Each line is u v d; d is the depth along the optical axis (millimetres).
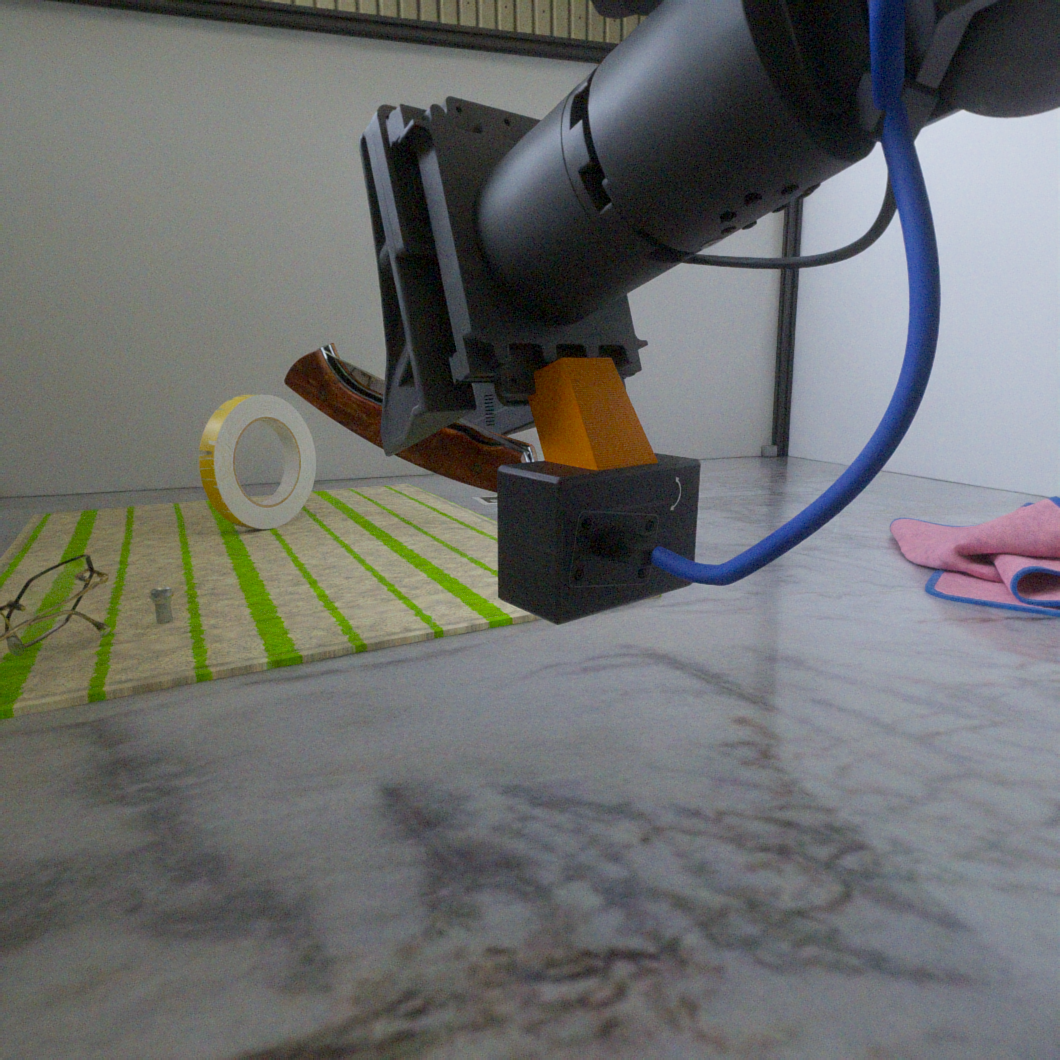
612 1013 158
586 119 196
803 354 1124
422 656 361
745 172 169
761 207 182
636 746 270
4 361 864
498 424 315
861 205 986
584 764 259
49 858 214
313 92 900
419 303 241
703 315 1109
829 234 1049
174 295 900
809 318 1104
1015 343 788
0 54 807
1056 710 294
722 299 1113
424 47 926
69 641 381
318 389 318
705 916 186
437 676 337
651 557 211
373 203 250
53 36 817
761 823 223
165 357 911
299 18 864
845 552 552
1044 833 217
